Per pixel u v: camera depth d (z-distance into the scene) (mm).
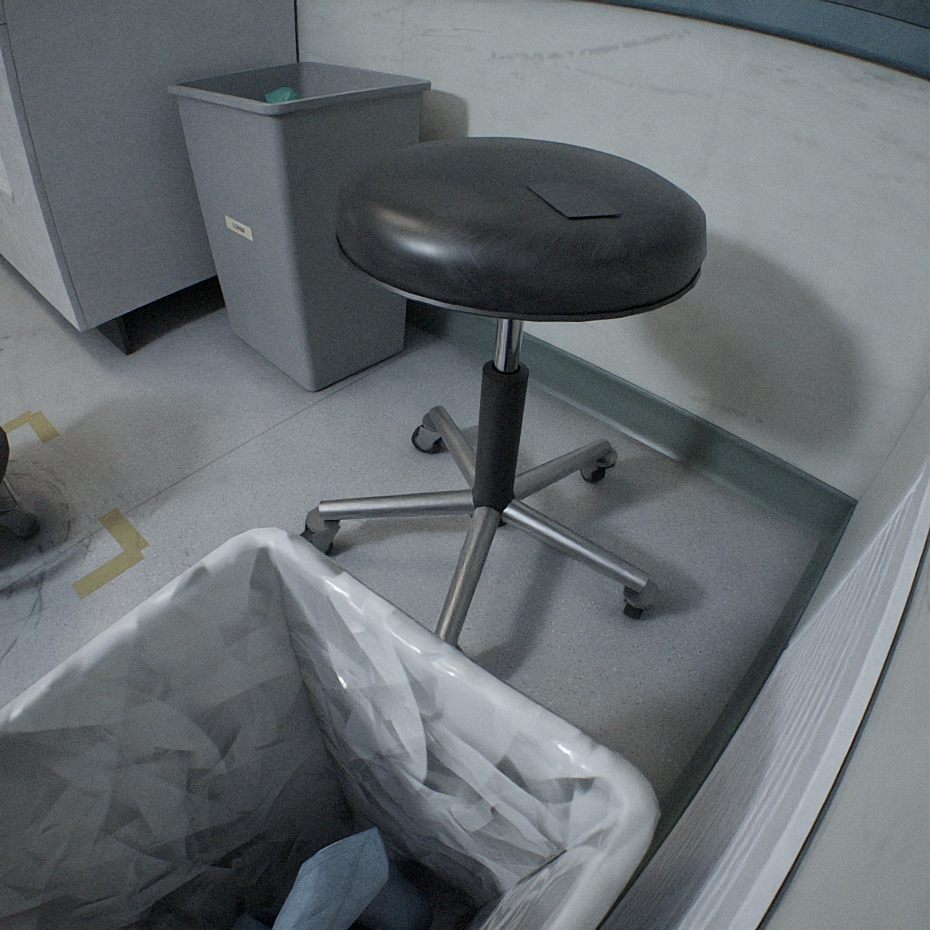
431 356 1298
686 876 302
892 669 249
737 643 828
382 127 924
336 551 910
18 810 253
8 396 1131
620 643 823
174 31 944
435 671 296
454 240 441
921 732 173
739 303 886
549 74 870
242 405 1146
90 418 1094
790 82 664
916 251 676
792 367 882
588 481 1037
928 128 587
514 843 356
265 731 414
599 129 874
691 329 965
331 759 511
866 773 196
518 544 942
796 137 700
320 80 1096
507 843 365
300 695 431
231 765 396
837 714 247
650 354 1043
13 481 958
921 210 645
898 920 108
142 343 1290
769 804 258
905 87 578
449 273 448
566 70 849
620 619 852
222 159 951
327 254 1007
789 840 200
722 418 1014
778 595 893
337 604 322
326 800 538
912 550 312
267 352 1233
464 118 1016
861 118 633
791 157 719
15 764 247
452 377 1247
